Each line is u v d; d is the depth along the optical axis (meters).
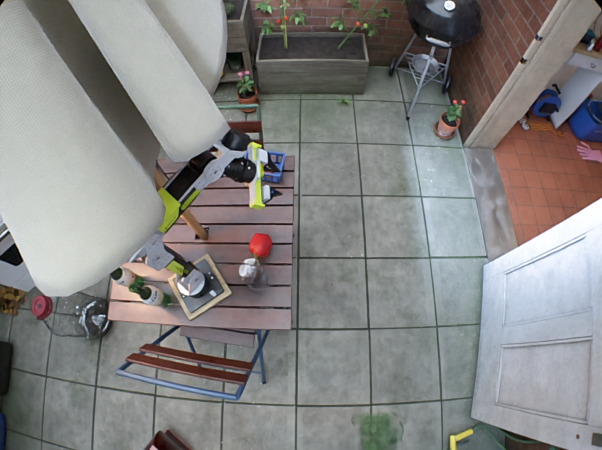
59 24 0.316
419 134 2.180
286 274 1.103
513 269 1.478
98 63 0.402
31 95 0.245
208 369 0.957
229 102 2.320
